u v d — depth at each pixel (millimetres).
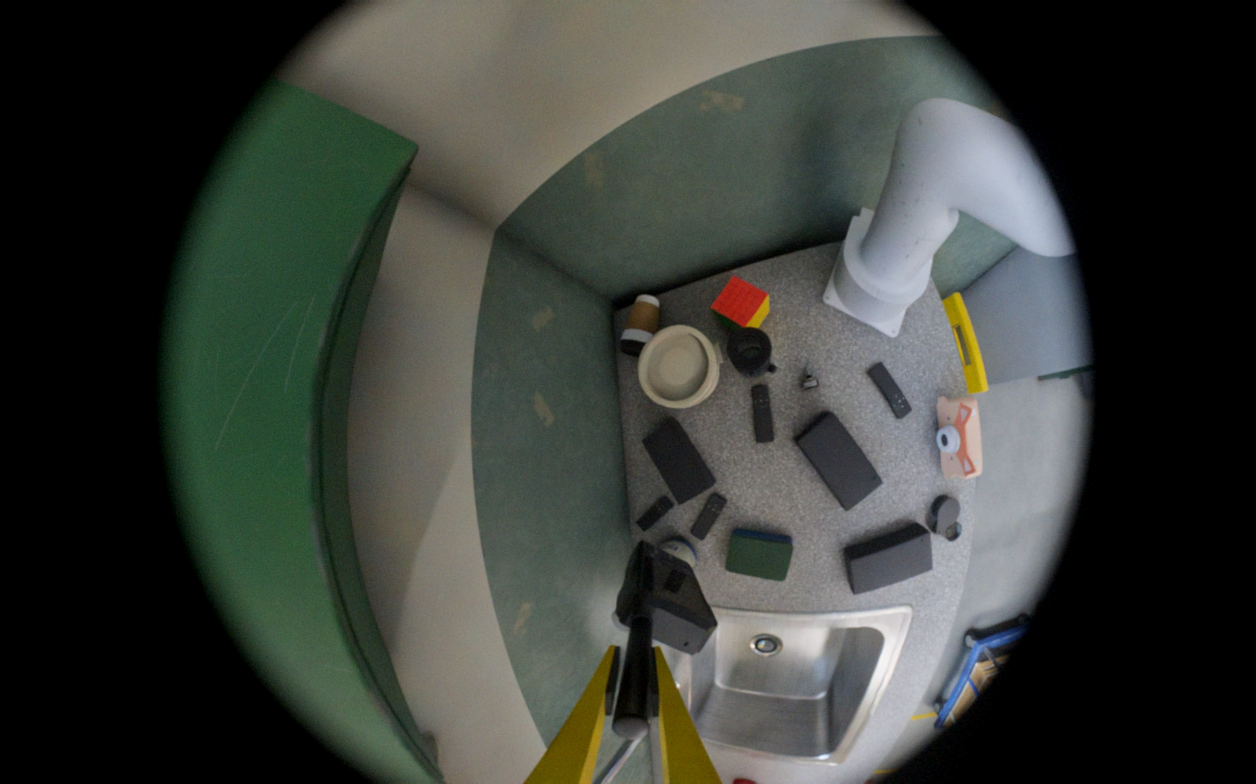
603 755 160
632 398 455
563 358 360
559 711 166
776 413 313
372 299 146
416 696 70
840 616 187
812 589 229
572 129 162
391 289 161
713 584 315
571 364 374
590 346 424
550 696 171
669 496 387
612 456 420
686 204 269
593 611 290
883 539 183
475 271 247
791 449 293
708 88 121
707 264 402
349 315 74
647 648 69
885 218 124
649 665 58
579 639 250
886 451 213
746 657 352
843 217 247
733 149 183
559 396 340
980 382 230
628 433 450
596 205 265
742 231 314
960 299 265
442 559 158
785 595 249
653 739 258
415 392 177
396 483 146
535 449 286
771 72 92
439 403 196
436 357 199
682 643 88
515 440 265
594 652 261
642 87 124
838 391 265
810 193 222
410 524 145
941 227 79
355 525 106
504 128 145
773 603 255
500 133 149
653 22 67
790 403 303
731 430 348
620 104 140
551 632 220
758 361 251
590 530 334
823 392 277
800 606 230
